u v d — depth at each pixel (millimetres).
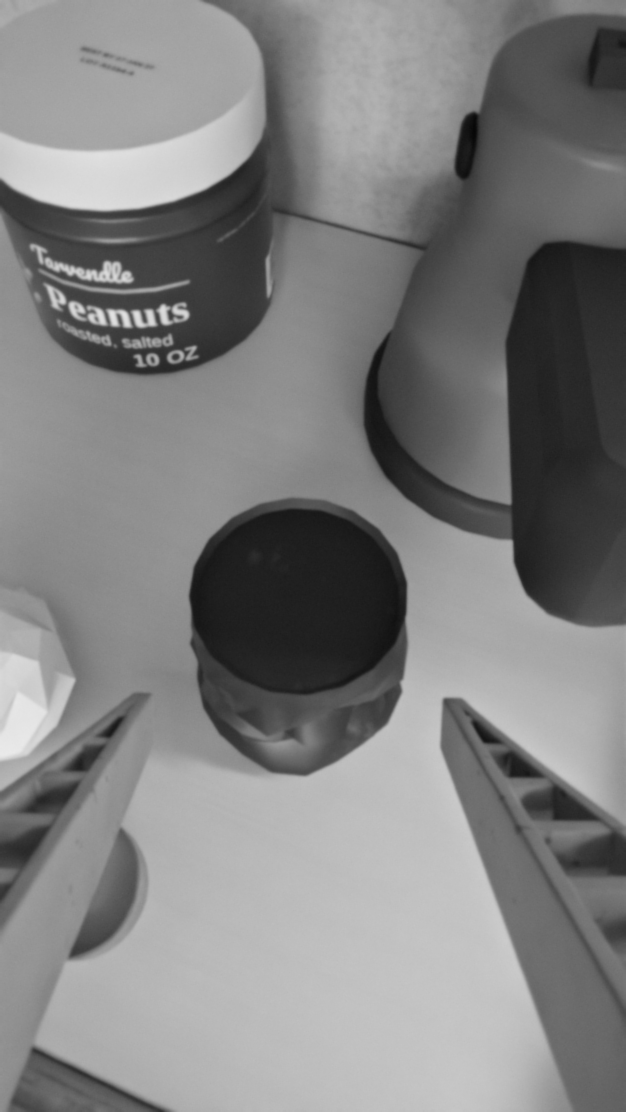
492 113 183
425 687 245
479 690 245
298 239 346
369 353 313
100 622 255
